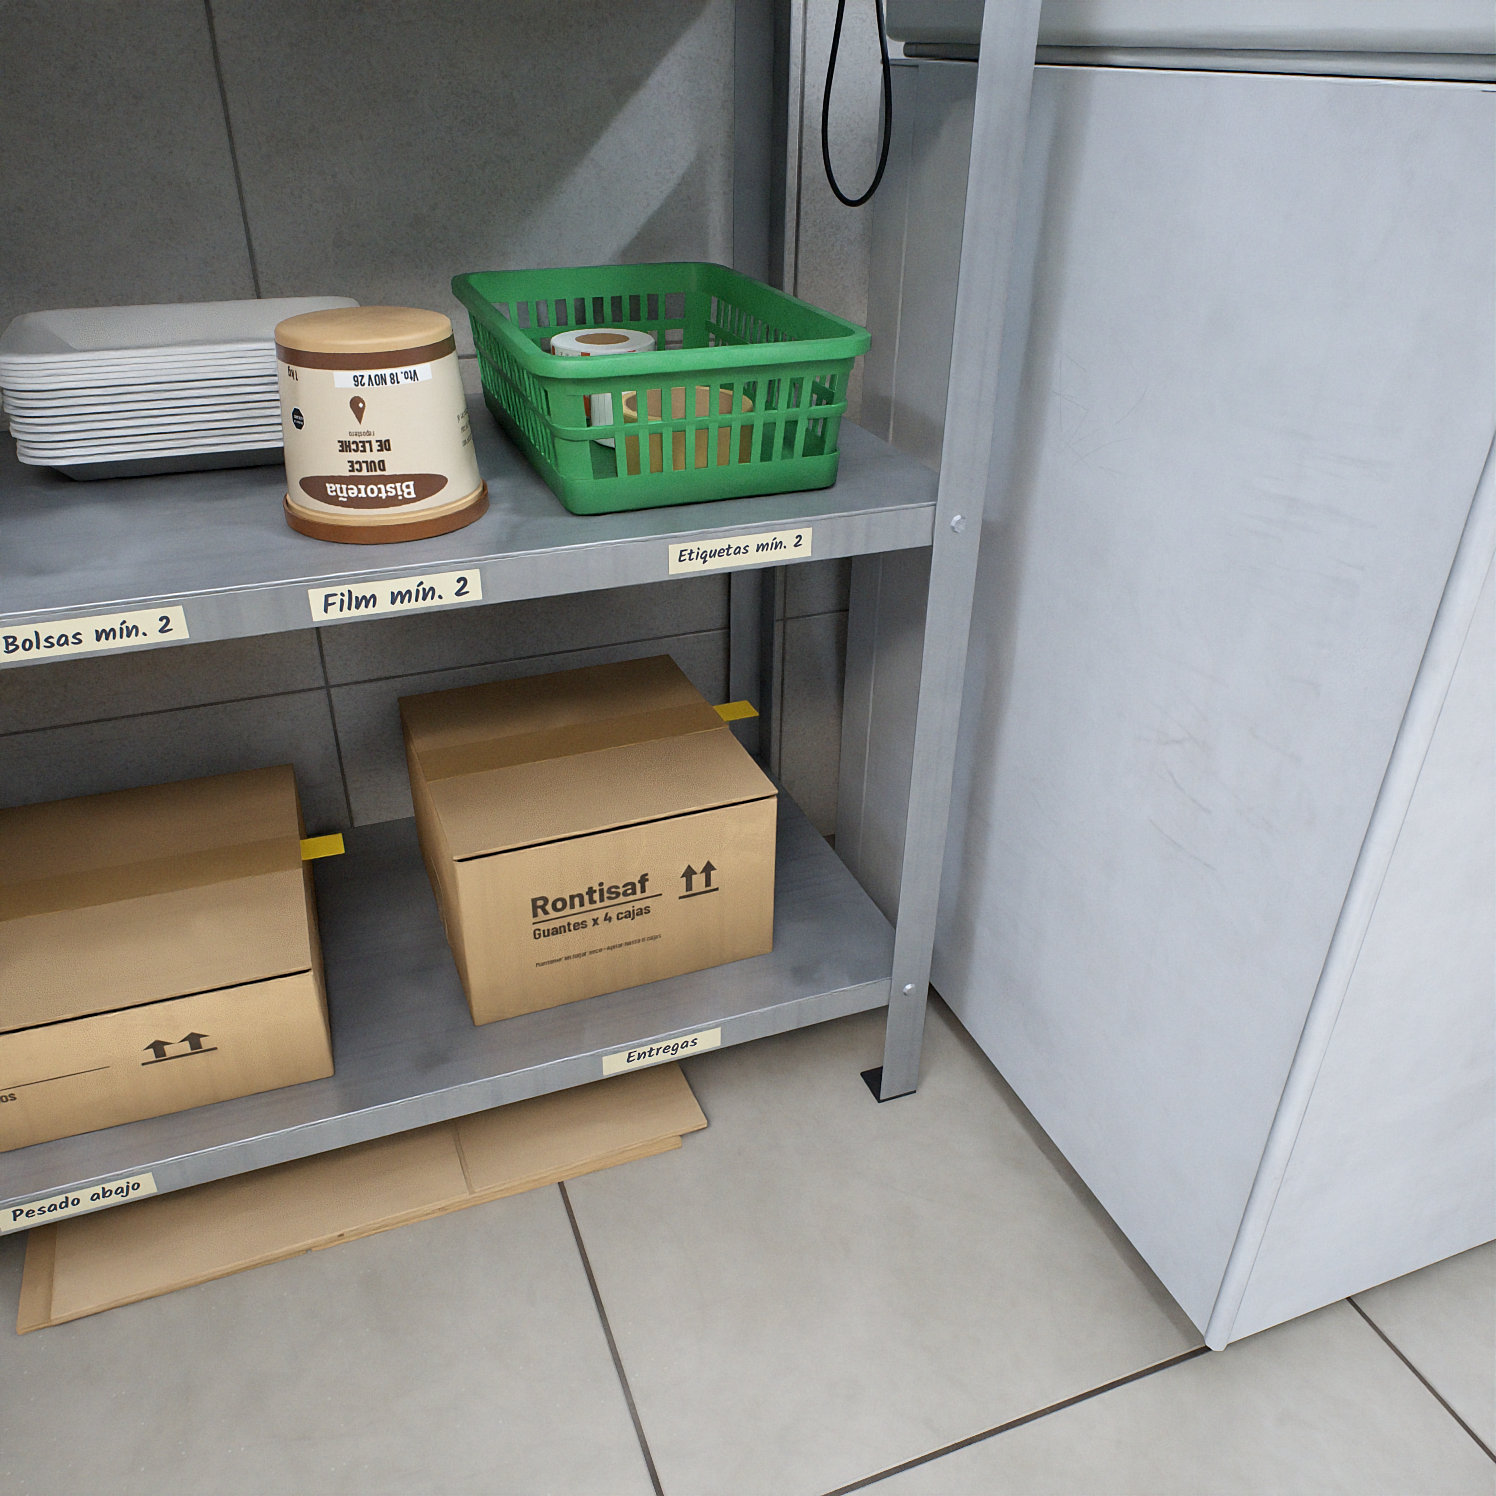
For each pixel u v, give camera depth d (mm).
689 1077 1097
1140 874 822
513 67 942
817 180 1064
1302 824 676
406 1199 960
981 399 775
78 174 877
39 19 829
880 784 1186
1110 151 728
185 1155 838
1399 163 551
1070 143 761
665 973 995
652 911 959
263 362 794
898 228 974
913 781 907
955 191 889
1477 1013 745
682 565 758
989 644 953
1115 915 857
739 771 972
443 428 723
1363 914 647
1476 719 605
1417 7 529
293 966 849
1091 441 791
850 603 1180
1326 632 637
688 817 929
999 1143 1035
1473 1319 897
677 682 1105
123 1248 919
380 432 701
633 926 959
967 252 724
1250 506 671
